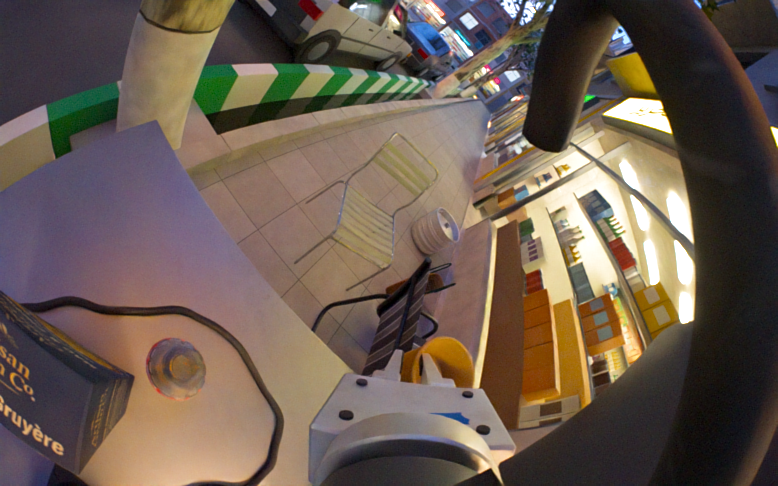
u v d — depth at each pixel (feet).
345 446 0.213
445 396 0.393
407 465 0.173
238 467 0.638
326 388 1.089
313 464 0.257
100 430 0.181
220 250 1.008
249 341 0.941
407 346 2.893
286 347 1.050
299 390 0.993
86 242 0.551
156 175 0.868
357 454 0.208
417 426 0.226
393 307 4.303
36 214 0.374
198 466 0.538
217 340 0.843
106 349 0.498
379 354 3.605
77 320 0.443
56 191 0.464
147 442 0.456
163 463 0.453
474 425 0.300
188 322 0.785
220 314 0.898
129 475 0.332
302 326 1.157
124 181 0.738
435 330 4.941
